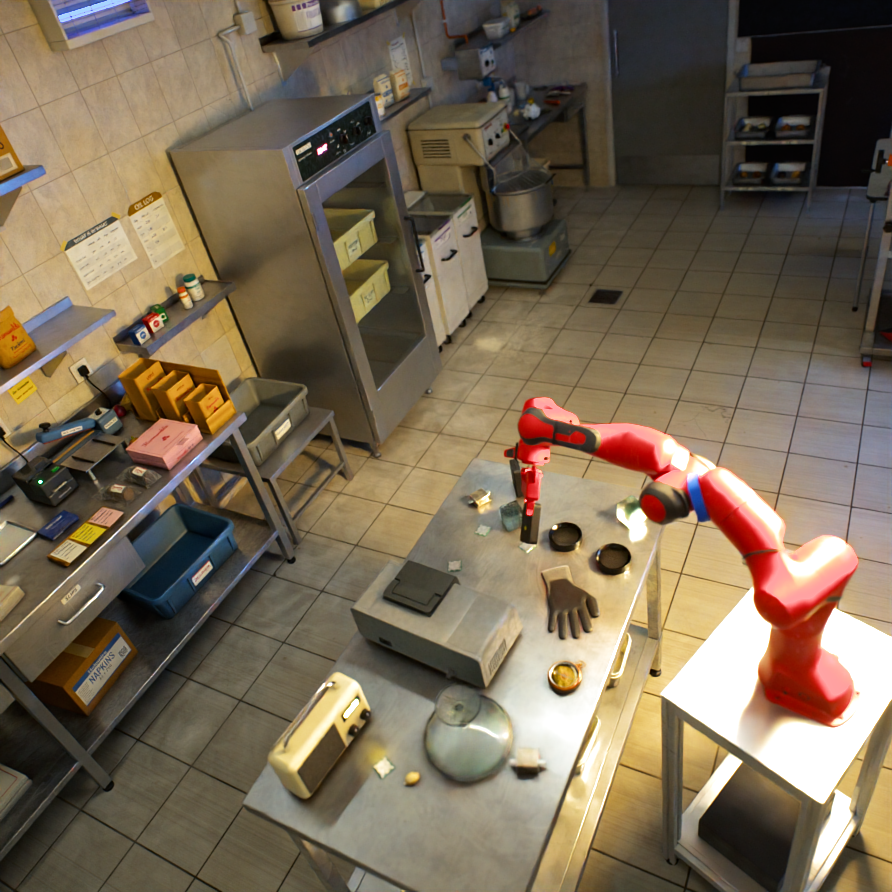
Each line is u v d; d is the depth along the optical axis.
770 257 5.163
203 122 3.570
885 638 1.788
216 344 3.861
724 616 2.983
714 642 1.861
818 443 3.655
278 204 3.277
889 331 4.076
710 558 3.221
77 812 2.810
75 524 2.723
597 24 5.880
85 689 2.825
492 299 5.392
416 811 1.683
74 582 2.526
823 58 5.343
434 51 5.237
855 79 5.333
